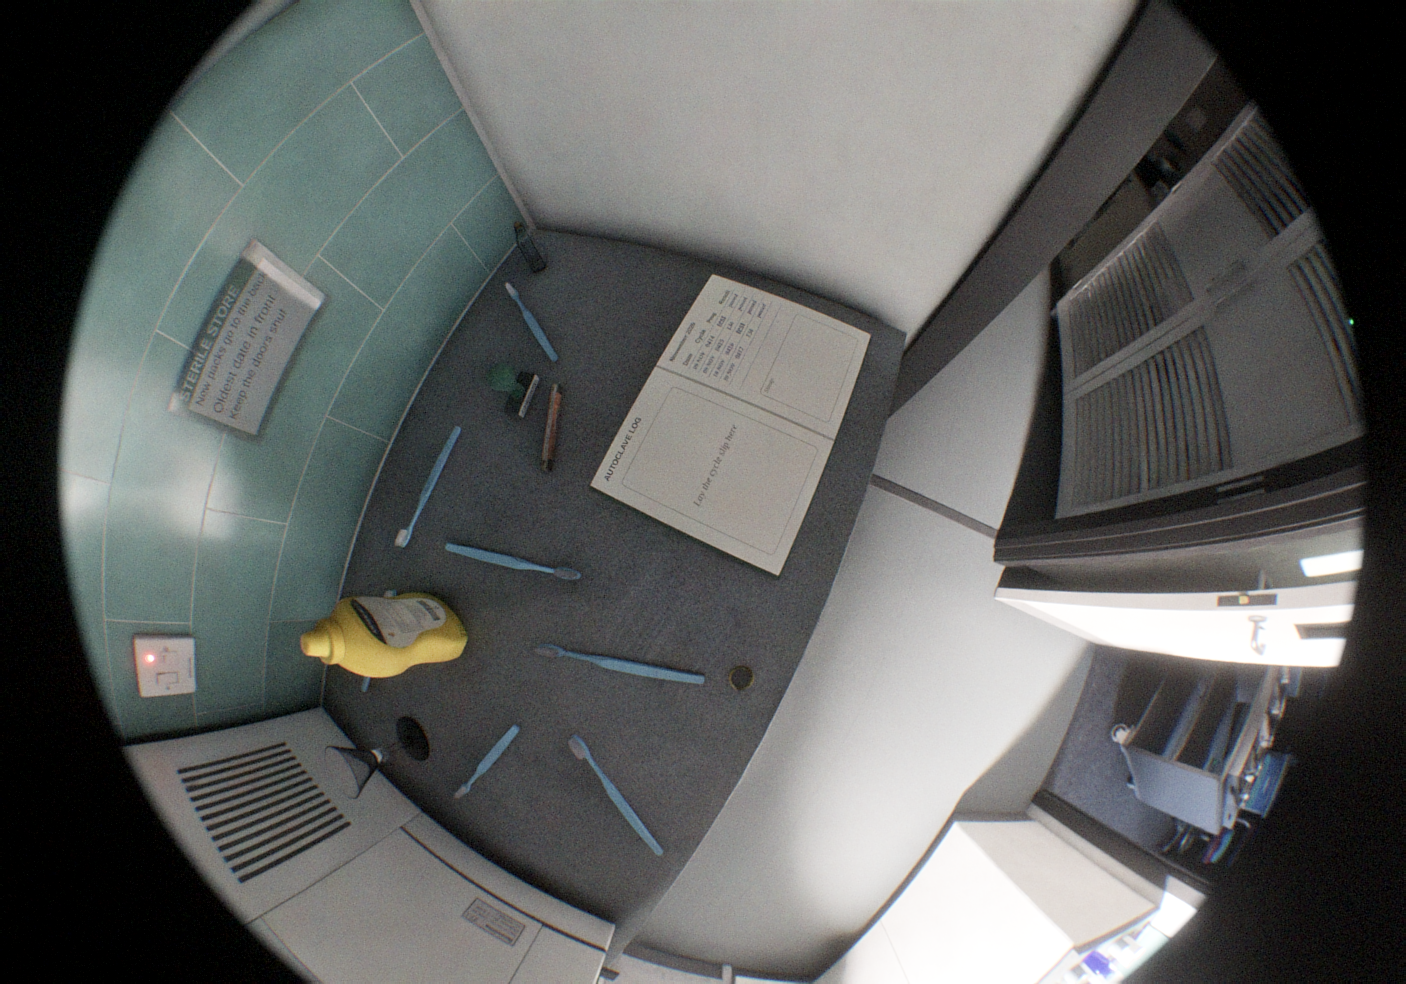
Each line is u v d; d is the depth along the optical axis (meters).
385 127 0.187
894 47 0.133
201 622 0.127
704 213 0.385
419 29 0.128
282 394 0.222
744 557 0.346
